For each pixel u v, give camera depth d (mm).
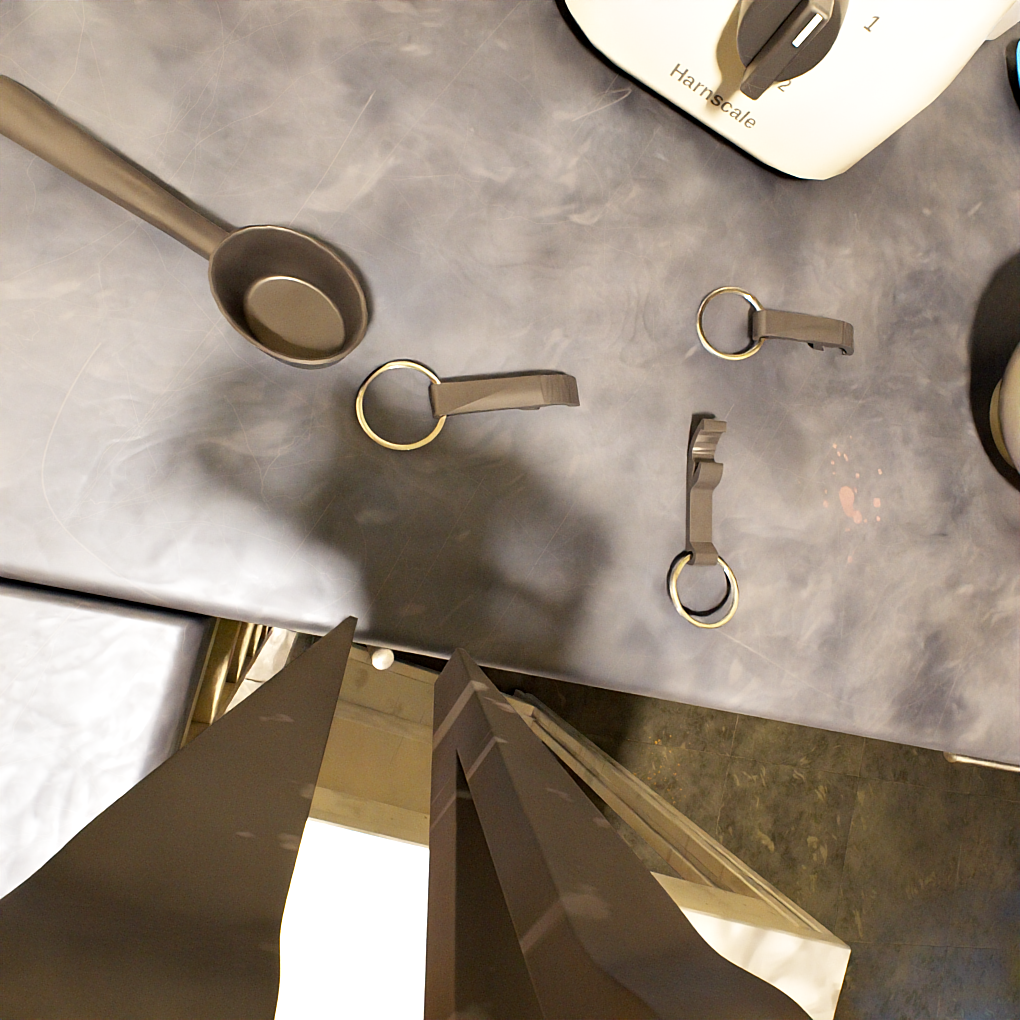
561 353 250
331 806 366
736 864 561
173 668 202
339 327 219
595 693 1240
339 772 840
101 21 201
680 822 632
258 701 71
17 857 186
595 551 252
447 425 234
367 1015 342
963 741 315
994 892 1583
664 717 1289
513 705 1040
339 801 377
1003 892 1593
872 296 306
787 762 1387
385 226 229
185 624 204
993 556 327
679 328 269
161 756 203
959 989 1532
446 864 87
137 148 203
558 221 252
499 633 237
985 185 335
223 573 207
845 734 1444
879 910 1458
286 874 52
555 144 252
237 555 209
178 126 207
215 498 207
